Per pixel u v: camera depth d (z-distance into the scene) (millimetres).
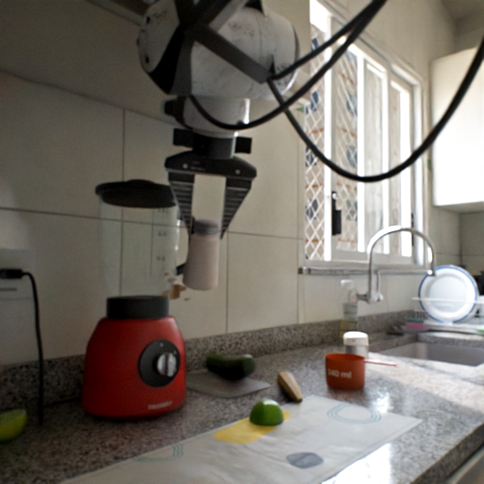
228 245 1125
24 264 754
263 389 844
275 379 927
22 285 750
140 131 945
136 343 671
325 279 1451
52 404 732
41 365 620
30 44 656
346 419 677
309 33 878
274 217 1267
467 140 2062
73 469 501
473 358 1532
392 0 1921
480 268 2385
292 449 560
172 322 728
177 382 704
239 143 693
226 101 574
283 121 1316
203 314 1053
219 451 552
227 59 442
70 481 470
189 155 626
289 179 1328
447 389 862
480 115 2029
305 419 674
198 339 1014
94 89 817
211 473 492
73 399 764
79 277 832
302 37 860
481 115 2026
